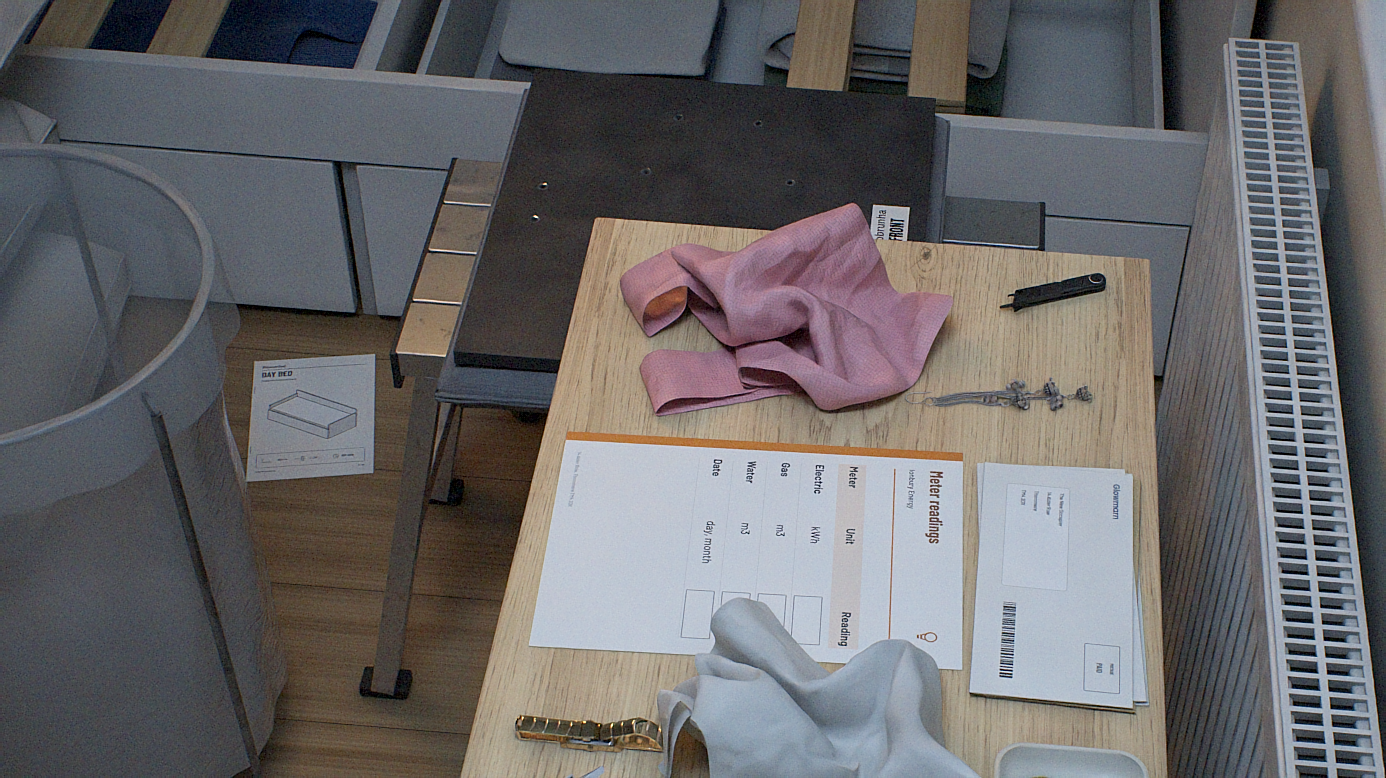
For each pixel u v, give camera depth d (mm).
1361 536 1757
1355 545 1621
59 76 2629
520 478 2687
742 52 3244
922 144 2234
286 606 2534
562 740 1483
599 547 1608
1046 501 1647
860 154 2220
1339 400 1728
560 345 2010
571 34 3067
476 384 2013
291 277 2820
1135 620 1571
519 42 3036
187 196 2741
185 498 1972
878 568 1603
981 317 1798
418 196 2712
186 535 1999
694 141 2226
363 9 3224
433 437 2185
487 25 3247
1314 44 2157
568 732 1480
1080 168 2603
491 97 2599
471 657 2491
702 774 1471
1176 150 2575
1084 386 1732
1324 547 1619
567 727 1482
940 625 1567
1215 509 1883
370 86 2602
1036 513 1638
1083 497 1651
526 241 2110
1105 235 2669
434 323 2130
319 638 2503
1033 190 2631
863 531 1627
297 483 2669
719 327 1754
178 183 2728
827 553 1611
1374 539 1708
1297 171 1935
